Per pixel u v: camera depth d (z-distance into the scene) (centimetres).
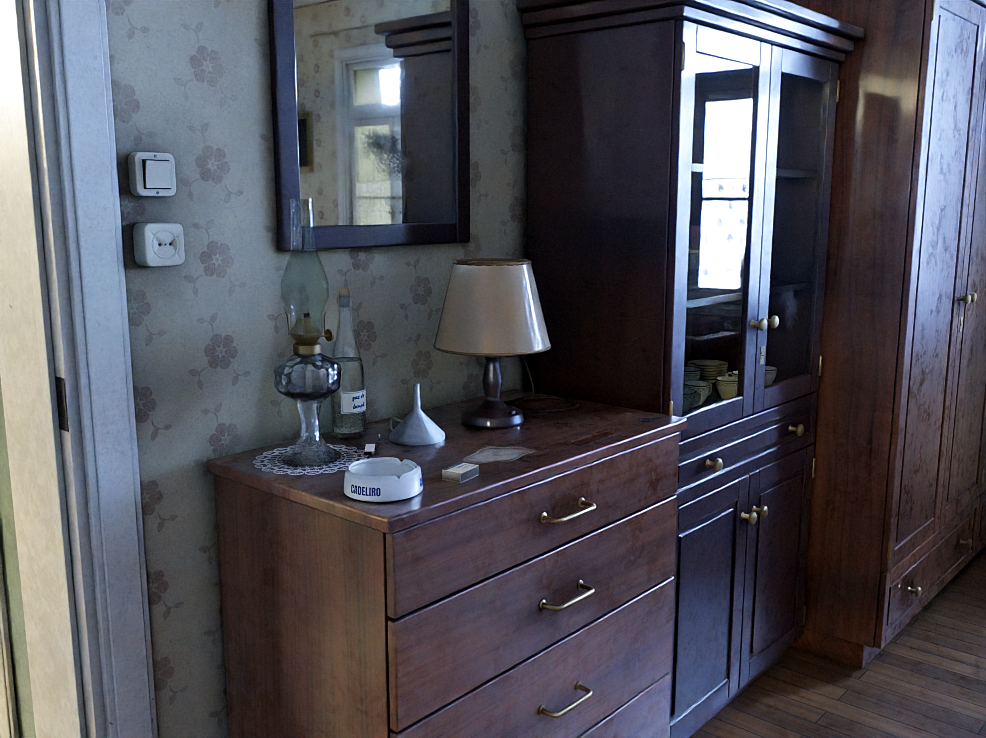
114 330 146.4
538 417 192.1
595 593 174.5
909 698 255.1
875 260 251.4
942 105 249.2
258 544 155.8
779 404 242.9
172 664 163.7
